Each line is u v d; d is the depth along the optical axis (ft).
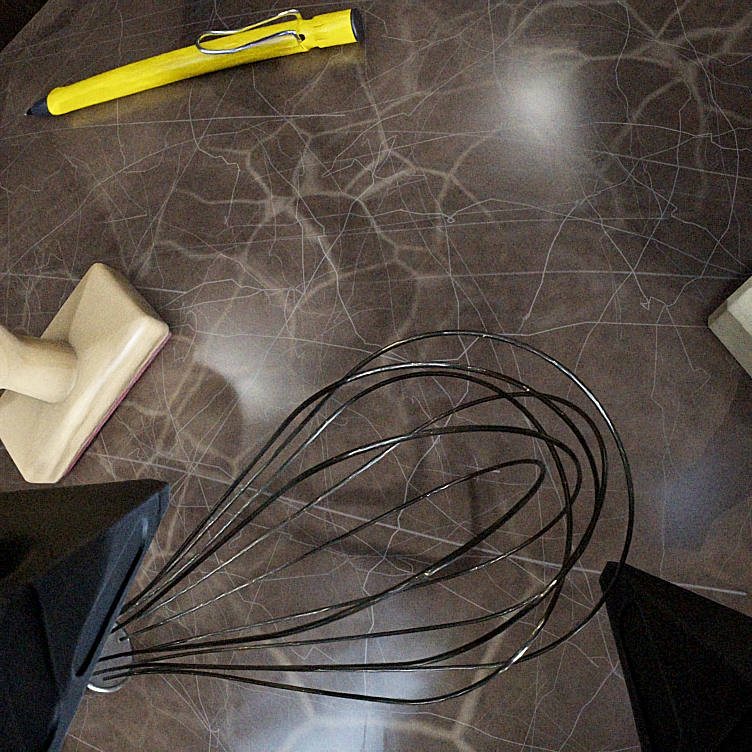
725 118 0.413
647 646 0.290
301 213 0.514
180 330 0.535
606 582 0.351
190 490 0.508
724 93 0.415
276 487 0.484
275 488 0.484
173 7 0.613
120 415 0.542
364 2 0.531
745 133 0.407
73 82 0.646
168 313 0.542
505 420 0.437
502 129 0.469
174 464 0.517
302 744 0.446
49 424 0.499
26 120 0.663
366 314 0.482
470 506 0.436
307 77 0.536
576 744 0.385
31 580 0.184
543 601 0.409
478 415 0.444
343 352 0.483
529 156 0.459
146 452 0.528
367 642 0.443
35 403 0.508
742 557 0.371
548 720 0.394
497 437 0.437
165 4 0.619
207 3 0.597
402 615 0.439
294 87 0.539
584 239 0.437
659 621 0.281
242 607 0.478
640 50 0.442
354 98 0.516
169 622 0.497
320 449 0.477
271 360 0.502
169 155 0.573
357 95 0.516
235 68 0.566
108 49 0.636
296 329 0.499
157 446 0.525
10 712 0.171
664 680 0.262
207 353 0.522
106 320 0.494
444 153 0.482
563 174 0.449
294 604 0.465
